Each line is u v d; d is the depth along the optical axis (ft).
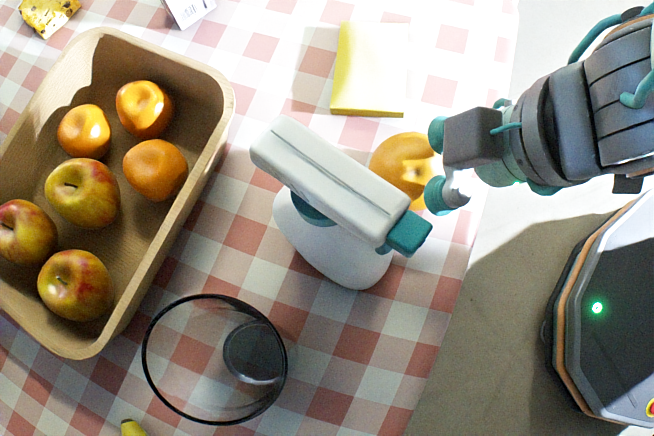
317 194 0.654
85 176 1.309
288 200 0.952
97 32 1.632
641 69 0.595
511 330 2.837
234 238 1.366
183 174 1.396
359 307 1.193
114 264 1.325
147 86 1.534
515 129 0.840
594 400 1.770
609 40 0.668
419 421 2.517
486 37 1.658
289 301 1.230
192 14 1.837
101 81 1.725
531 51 4.247
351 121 1.550
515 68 4.175
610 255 2.346
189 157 1.528
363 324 1.160
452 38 1.677
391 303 1.186
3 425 0.948
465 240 1.263
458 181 1.085
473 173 1.382
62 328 1.118
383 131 1.514
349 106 1.528
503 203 3.479
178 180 1.376
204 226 1.398
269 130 0.739
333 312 1.194
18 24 2.006
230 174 1.494
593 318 2.126
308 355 1.122
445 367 2.764
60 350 0.986
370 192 0.640
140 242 1.366
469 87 1.557
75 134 1.458
